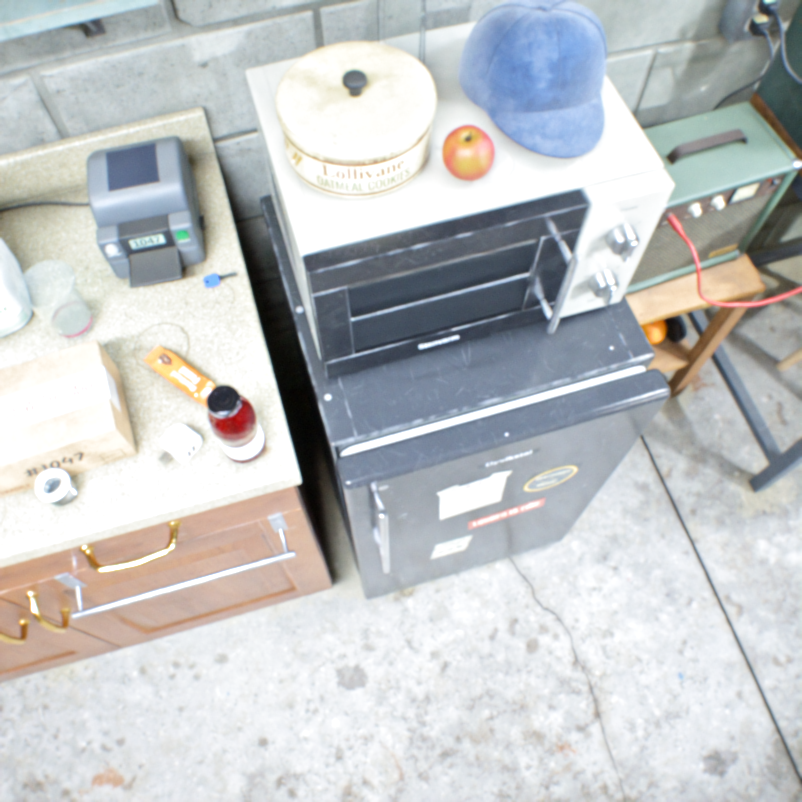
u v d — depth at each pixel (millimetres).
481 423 1035
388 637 1716
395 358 1050
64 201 1138
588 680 1669
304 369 1331
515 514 1395
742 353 2040
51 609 1212
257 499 1042
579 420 1040
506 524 1445
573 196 863
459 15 1103
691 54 1313
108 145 1099
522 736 1619
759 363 2026
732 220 1394
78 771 1589
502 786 1574
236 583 1400
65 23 781
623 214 895
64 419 878
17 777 1582
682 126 1320
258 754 1606
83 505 920
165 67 1035
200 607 1481
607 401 1048
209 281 1064
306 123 806
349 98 823
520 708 1645
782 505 1846
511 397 1053
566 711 1640
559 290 942
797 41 1282
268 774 1588
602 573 1776
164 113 1104
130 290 1062
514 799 1562
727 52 1333
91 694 1661
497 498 1258
